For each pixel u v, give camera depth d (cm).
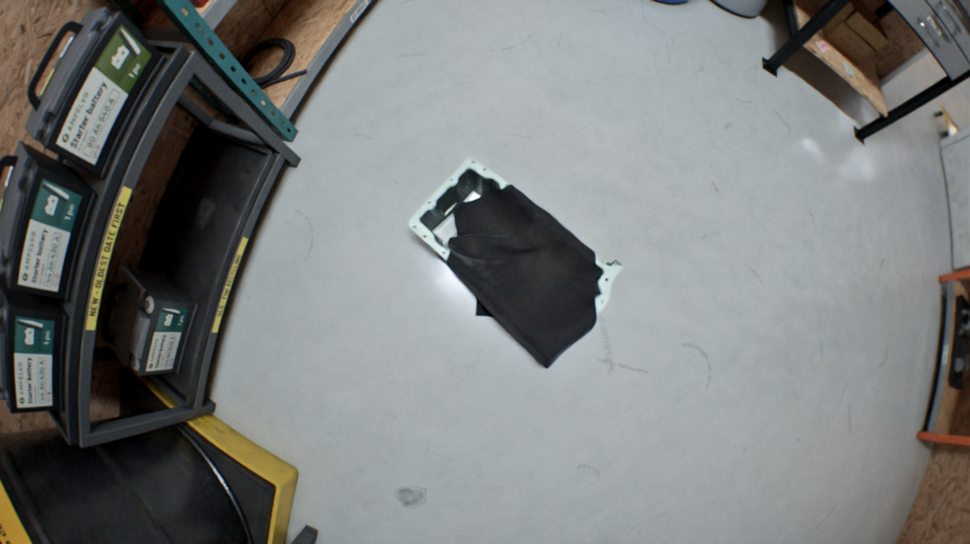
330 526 69.5
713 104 104.8
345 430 76.2
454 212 86.0
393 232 87.0
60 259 25.3
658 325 88.7
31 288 18.3
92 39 20.1
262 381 75.8
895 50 105.6
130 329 48.3
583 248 79.1
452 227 87.5
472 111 95.3
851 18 79.5
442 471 76.7
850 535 77.8
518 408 81.7
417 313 83.8
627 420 83.2
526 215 81.4
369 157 90.1
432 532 72.6
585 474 79.5
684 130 101.1
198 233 71.0
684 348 88.2
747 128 104.7
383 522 71.8
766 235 97.4
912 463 86.5
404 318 83.3
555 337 74.8
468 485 76.5
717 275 93.0
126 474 30.7
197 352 63.3
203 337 65.0
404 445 77.1
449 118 94.3
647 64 104.9
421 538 71.9
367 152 90.3
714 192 98.0
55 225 23.4
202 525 41.0
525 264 84.7
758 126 105.6
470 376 82.2
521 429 80.7
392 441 77.0
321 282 82.7
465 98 95.9
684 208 95.8
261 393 75.1
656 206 95.0
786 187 102.0
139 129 34.5
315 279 82.7
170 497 37.8
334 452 74.6
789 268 96.2
